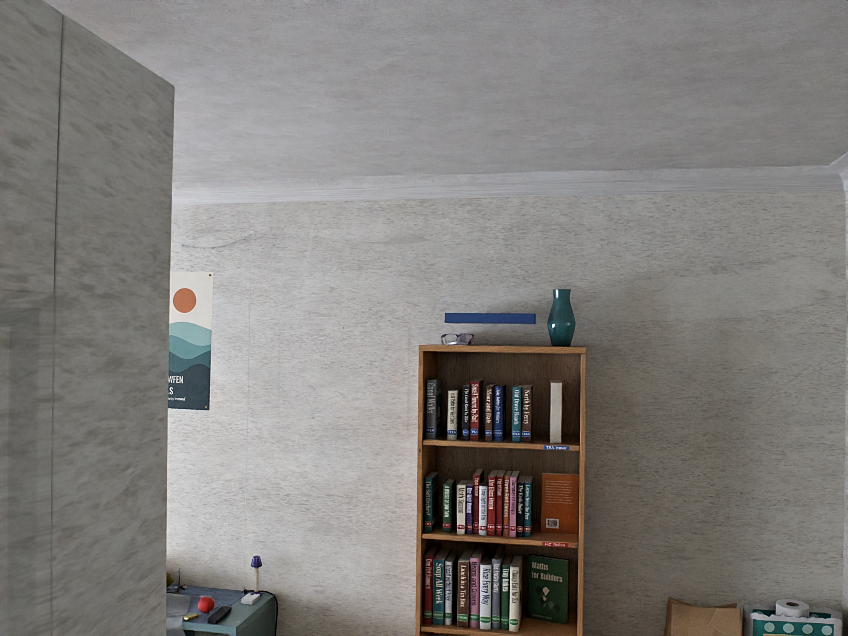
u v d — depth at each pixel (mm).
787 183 2867
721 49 1669
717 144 2510
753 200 2901
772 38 1598
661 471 2947
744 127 2297
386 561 3149
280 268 3263
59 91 336
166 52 1731
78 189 350
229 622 2888
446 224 3129
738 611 2743
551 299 3041
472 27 1575
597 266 3009
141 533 407
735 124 2266
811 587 2832
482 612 2798
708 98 2021
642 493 2959
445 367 3091
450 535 2800
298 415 3234
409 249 3157
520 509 2784
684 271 2945
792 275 2869
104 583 372
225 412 3299
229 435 3293
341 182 3172
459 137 2477
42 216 325
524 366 3031
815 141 2442
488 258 3093
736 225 2912
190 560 3317
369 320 3183
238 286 3299
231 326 3301
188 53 1737
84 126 353
